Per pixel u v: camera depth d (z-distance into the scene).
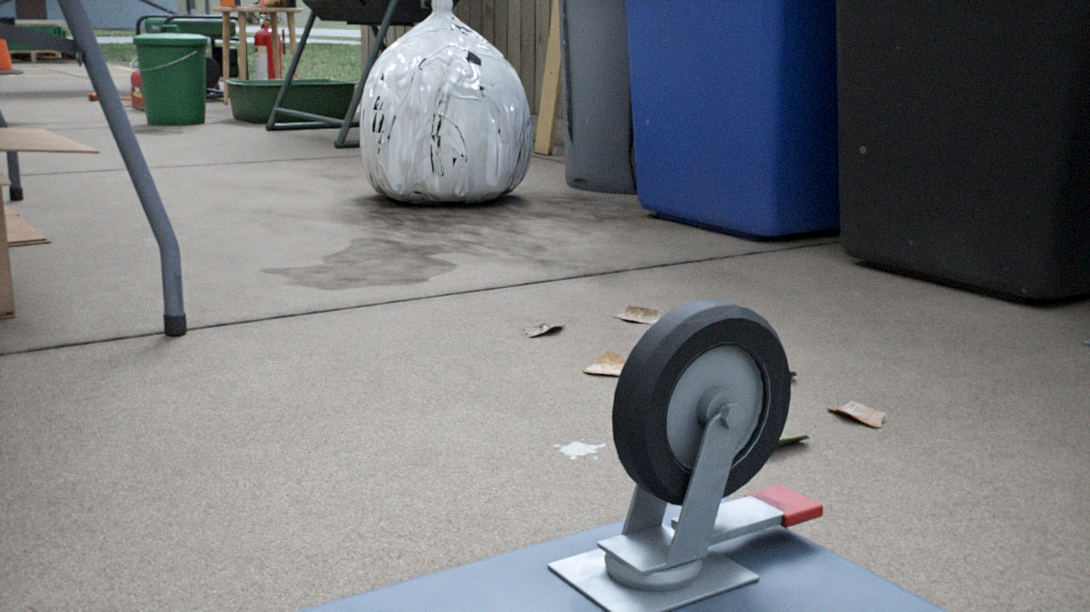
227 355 1.545
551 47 3.865
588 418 1.316
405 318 1.747
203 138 4.296
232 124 4.871
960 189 1.903
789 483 1.137
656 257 2.222
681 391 0.648
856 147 2.076
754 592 0.656
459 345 1.605
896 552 0.991
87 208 2.707
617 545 0.671
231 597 0.901
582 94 3.016
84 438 1.235
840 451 1.224
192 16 6.026
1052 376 1.496
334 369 1.489
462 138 2.665
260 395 1.383
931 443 1.251
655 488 0.648
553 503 1.083
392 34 5.260
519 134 2.792
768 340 0.667
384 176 2.725
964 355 1.586
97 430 1.260
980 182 1.867
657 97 2.536
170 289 1.615
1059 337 1.684
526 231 2.480
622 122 2.972
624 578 0.652
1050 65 1.719
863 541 1.011
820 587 0.663
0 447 1.207
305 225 2.520
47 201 2.802
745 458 0.680
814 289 1.970
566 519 1.049
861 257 2.130
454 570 0.678
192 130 4.594
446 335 1.655
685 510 0.648
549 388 1.422
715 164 2.417
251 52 13.206
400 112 2.682
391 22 4.074
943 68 1.882
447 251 2.256
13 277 1.988
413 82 2.679
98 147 3.962
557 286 1.969
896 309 1.838
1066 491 1.126
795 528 1.036
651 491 0.651
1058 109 1.728
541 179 3.296
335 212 2.693
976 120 1.849
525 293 1.916
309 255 2.202
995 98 1.811
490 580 0.667
